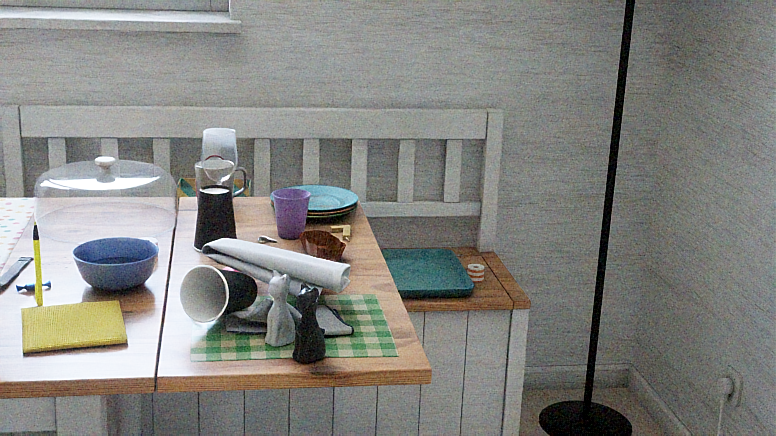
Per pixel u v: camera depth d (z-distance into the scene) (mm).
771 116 2385
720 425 2641
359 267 1957
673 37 2894
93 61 2695
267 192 2822
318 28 2754
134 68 2715
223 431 2610
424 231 2971
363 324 1702
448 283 2696
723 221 2614
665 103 2948
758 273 2447
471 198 2962
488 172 2886
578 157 2973
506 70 2865
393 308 1774
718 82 2635
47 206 2026
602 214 3038
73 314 1668
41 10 2738
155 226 2137
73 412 1568
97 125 2693
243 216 2224
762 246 2428
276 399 2605
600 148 2975
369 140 2867
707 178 2698
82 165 2167
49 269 1884
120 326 1629
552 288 3085
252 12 2717
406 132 2821
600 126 2955
